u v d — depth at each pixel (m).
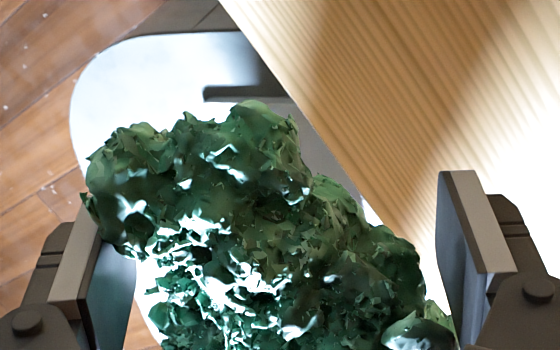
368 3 0.246
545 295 0.116
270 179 0.129
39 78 1.077
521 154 0.267
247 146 0.127
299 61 0.272
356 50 0.261
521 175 0.274
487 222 0.136
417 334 0.140
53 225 1.312
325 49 0.265
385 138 0.284
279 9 0.259
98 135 0.701
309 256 0.140
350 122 0.284
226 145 0.126
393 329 0.141
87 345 0.131
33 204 1.290
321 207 0.141
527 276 0.122
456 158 0.279
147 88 0.641
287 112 0.599
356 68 0.266
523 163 0.270
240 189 0.133
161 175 0.133
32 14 0.995
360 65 0.265
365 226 0.156
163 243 0.138
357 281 0.142
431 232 0.308
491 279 0.126
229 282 0.141
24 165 1.226
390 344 0.142
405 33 0.250
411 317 0.140
